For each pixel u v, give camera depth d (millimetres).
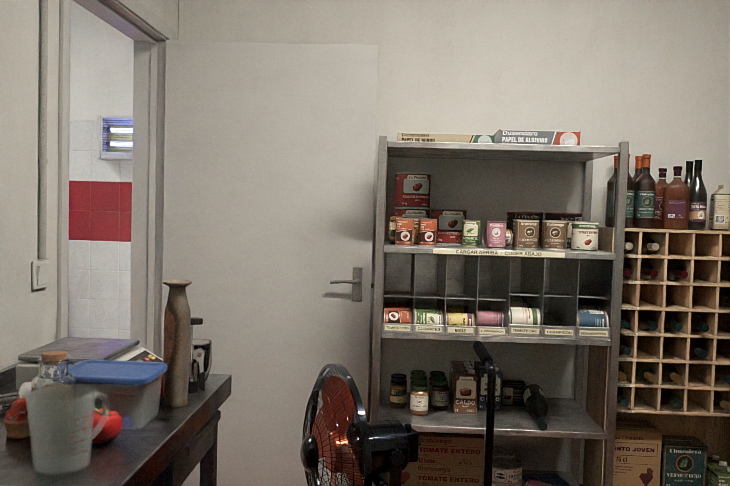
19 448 1336
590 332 2644
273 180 3005
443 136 2927
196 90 2989
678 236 2972
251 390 3050
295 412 3052
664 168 3008
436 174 3137
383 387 3194
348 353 3037
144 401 1678
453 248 2647
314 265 3020
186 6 3153
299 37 3137
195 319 1766
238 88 2987
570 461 3171
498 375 2904
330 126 2991
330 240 3014
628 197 2898
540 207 3123
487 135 2921
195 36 3158
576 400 3114
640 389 3068
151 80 3025
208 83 2987
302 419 3053
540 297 2693
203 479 1923
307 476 2260
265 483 3069
